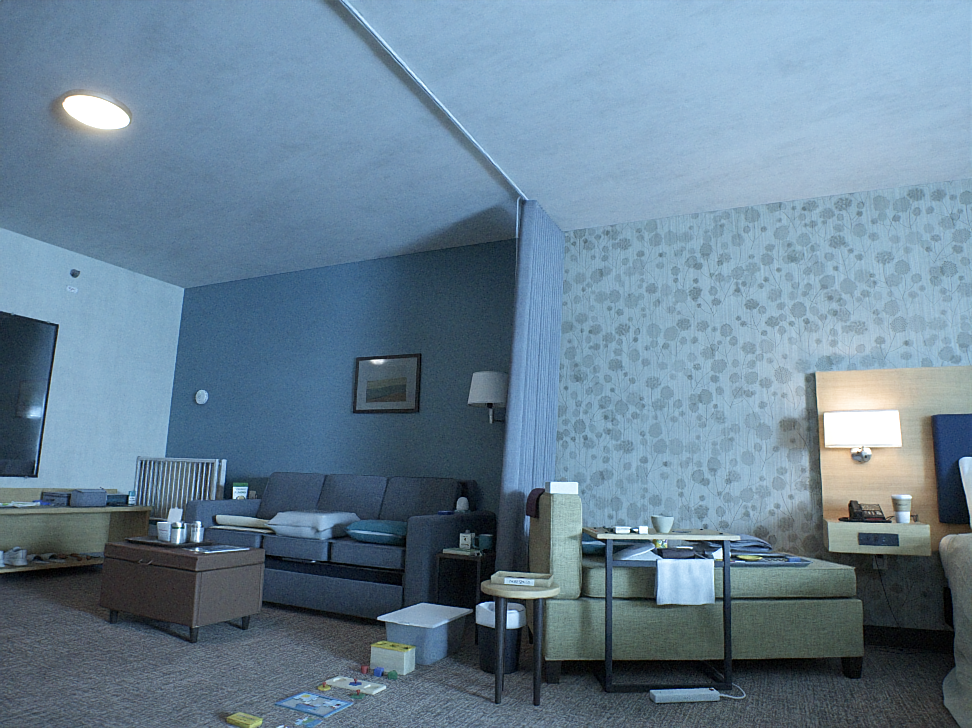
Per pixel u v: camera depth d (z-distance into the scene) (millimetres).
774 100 2793
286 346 5354
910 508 2976
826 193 3681
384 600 3443
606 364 4125
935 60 2443
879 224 3560
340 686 2455
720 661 2937
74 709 2053
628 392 4030
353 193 3907
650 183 3659
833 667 2826
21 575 4390
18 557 4173
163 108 2984
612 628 2625
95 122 2999
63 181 3774
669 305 4013
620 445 3992
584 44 2481
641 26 2364
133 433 5495
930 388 3270
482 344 4544
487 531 4078
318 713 2154
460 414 4521
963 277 3329
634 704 2353
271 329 5465
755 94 2757
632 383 4029
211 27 2414
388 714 2192
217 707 2172
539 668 2343
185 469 5305
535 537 3106
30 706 2042
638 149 3281
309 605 3650
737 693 2480
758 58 2512
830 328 3583
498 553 3405
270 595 3786
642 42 2454
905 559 3224
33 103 2926
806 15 2252
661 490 3835
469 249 4733
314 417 5088
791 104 2816
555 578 2650
